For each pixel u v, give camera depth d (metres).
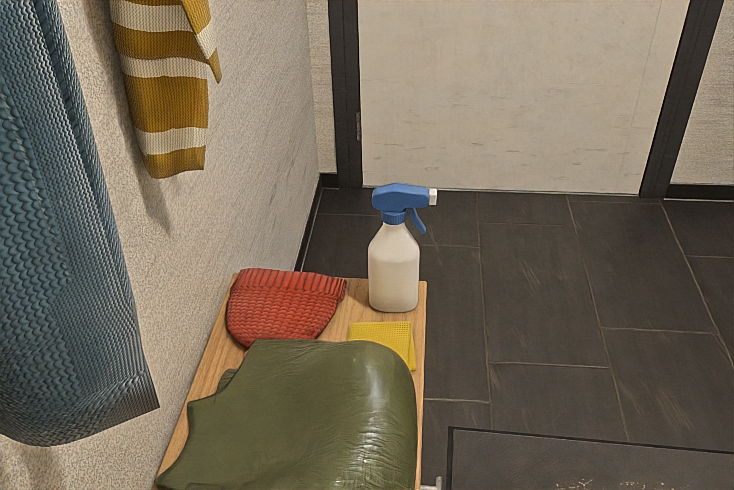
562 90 2.113
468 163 2.303
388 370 0.974
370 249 1.147
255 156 1.492
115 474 0.856
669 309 1.876
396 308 1.199
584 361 1.732
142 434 0.936
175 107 0.839
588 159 2.251
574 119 2.169
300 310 1.184
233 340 1.164
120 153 0.835
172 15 0.770
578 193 2.333
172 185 1.010
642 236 2.141
